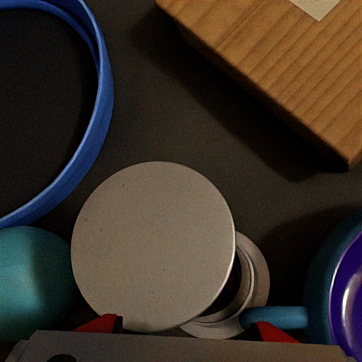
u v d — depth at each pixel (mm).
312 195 297
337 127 258
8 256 268
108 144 337
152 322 183
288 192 301
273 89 271
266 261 293
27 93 357
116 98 345
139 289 188
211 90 330
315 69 268
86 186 333
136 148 332
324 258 231
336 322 268
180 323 181
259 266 291
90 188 332
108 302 189
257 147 313
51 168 339
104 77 314
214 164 316
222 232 186
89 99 347
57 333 126
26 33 374
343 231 231
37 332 126
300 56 272
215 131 322
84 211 201
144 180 199
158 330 182
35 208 306
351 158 253
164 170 198
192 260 186
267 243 296
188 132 326
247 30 284
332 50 269
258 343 125
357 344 265
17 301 265
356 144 253
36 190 338
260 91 278
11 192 341
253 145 313
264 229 298
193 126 326
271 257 293
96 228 198
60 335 125
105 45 326
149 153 329
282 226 296
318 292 224
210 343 124
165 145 328
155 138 331
